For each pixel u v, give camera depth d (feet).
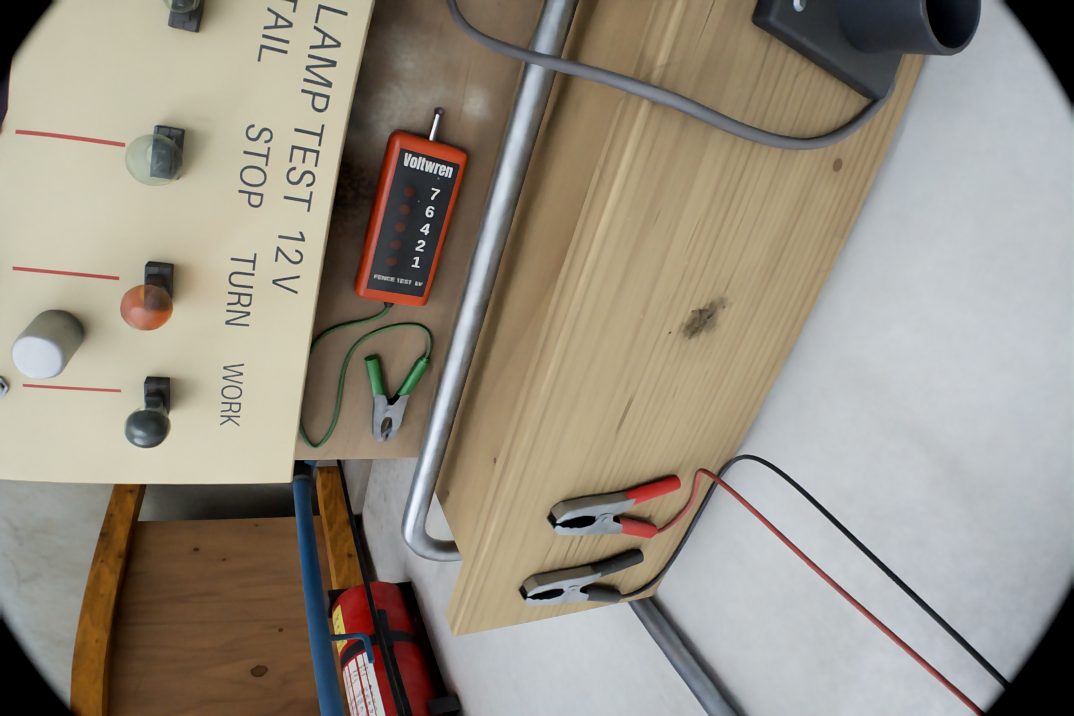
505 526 0.892
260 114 0.819
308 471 2.732
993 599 0.704
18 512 3.802
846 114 0.763
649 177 0.676
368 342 1.280
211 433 1.045
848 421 0.969
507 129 0.899
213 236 0.877
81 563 4.269
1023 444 0.705
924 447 0.841
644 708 1.352
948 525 0.789
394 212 1.091
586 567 1.041
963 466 0.781
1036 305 0.704
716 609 1.192
